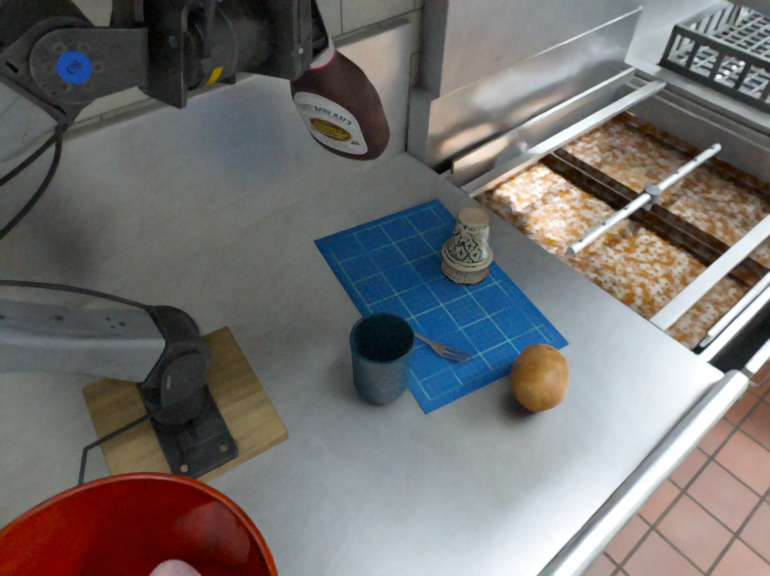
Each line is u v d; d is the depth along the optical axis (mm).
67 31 353
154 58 422
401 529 640
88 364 529
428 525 644
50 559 452
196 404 673
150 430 689
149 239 843
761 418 1746
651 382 782
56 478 665
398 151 1106
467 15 932
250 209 940
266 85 820
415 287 879
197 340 614
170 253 885
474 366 785
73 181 717
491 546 631
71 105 387
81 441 696
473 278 876
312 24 553
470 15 937
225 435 678
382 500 661
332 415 731
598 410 750
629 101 1277
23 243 722
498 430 725
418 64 1033
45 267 761
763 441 1695
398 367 675
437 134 1067
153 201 810
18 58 352
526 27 1055
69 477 666
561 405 753
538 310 857
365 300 857
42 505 429
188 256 909
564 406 752
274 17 479
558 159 1243
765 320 1420
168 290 861
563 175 1237
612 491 678
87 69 373
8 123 368
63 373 758
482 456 701
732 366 1558
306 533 633
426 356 794
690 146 1299
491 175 1079
